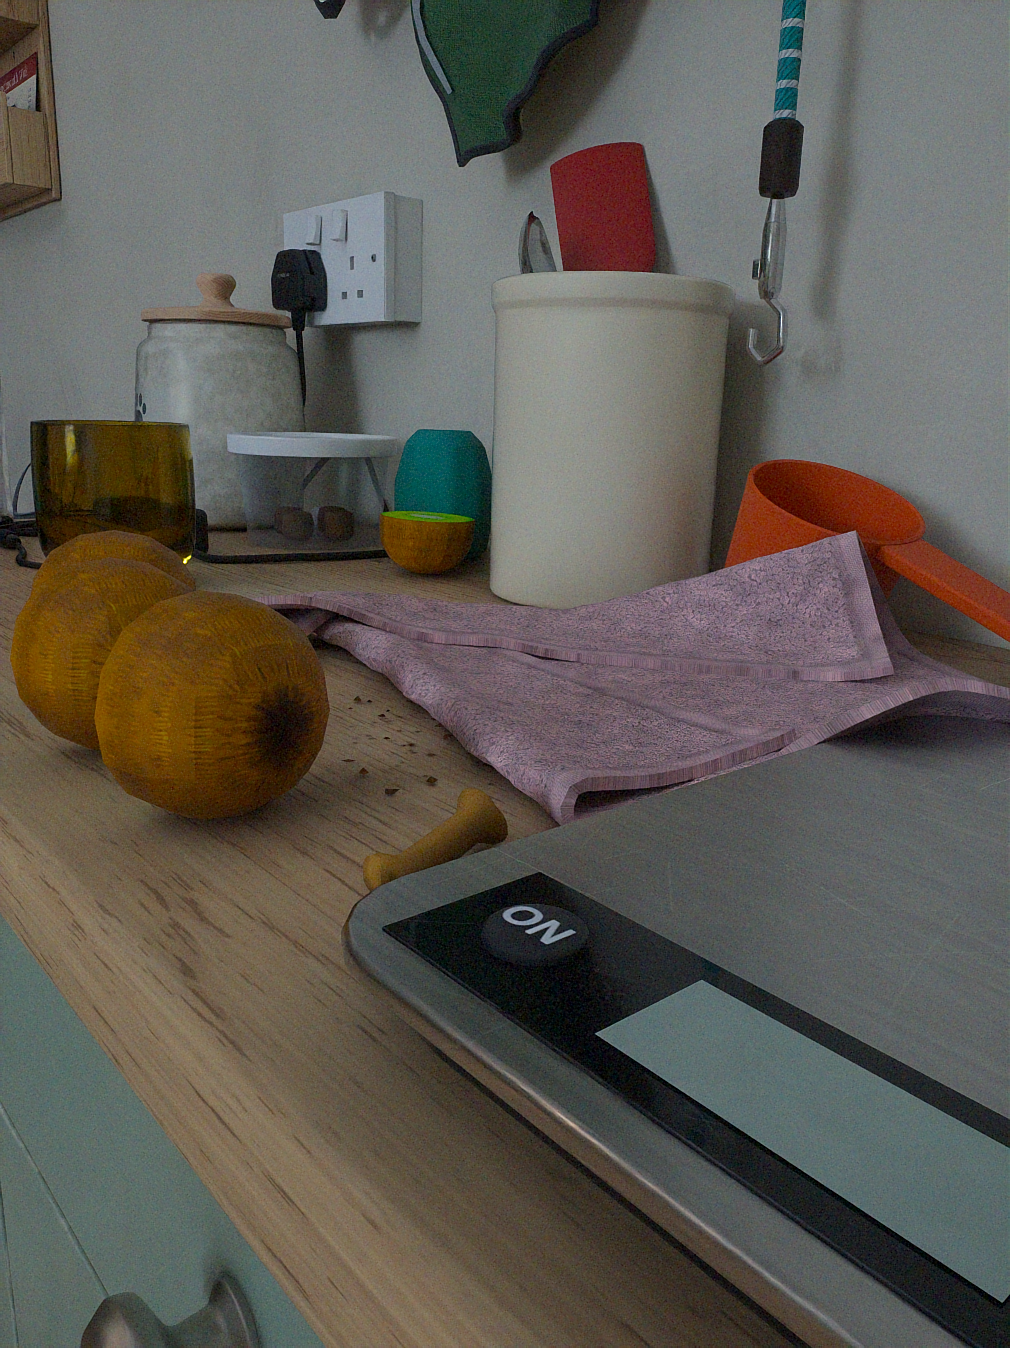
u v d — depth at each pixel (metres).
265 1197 0.154
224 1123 0.162
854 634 0.410
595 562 0.512
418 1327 0.124
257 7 0.889
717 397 0.522
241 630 0.239
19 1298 0.440
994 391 0.465
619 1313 0.121
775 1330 0.120
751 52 0.534
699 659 0.406
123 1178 0.293
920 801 0.229
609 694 0.353
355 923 0.168
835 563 0.417
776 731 0.303
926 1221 0.108
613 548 0.510
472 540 0.623
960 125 0.460
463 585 0.595
